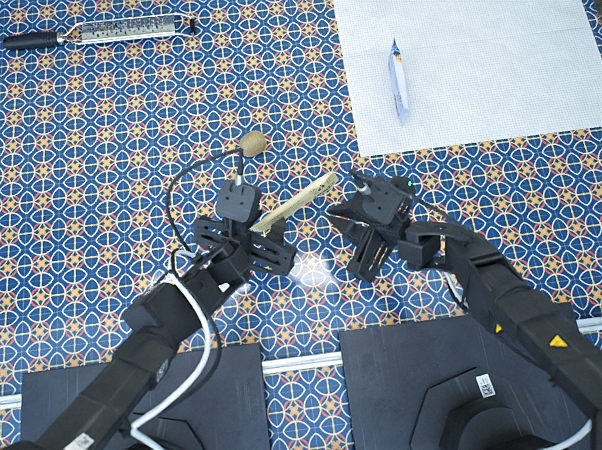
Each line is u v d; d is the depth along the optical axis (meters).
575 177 0.811
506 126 0.840
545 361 0.384
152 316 0.450
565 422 0.682
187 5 0.925
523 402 0.683
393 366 0.708
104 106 0.868
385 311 0.757
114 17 0.921
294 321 0.755
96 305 0.769
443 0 0.915
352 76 0.874
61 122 0.861
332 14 0.912
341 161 0.829
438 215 0.798
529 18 0.900
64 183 0.828
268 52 0.892
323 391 0.726
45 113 0.867
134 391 0.398
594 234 0.784
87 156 0.841
